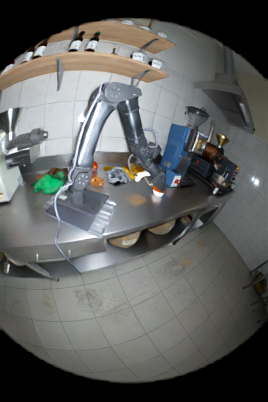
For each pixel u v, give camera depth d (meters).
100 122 0.236
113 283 0.820
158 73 0.311
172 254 1.154
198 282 0.869
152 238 1.047
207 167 0.954
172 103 0.651
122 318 0.563
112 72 0.357
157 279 0.904
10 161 0.255
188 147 0.601
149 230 1.082
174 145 0.714
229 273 0.909
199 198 0.679
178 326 0.482
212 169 0.993
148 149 0.403
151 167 0.481
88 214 0.347
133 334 0.437
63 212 0.332
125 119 0.299
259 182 0.838
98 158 0.758
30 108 0.309
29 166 0.534
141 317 0.584
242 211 1.179
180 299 0.727
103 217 0.364
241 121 0.627
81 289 0.705
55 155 0.596
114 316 0.568
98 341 0.330
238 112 0.527
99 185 0.561
